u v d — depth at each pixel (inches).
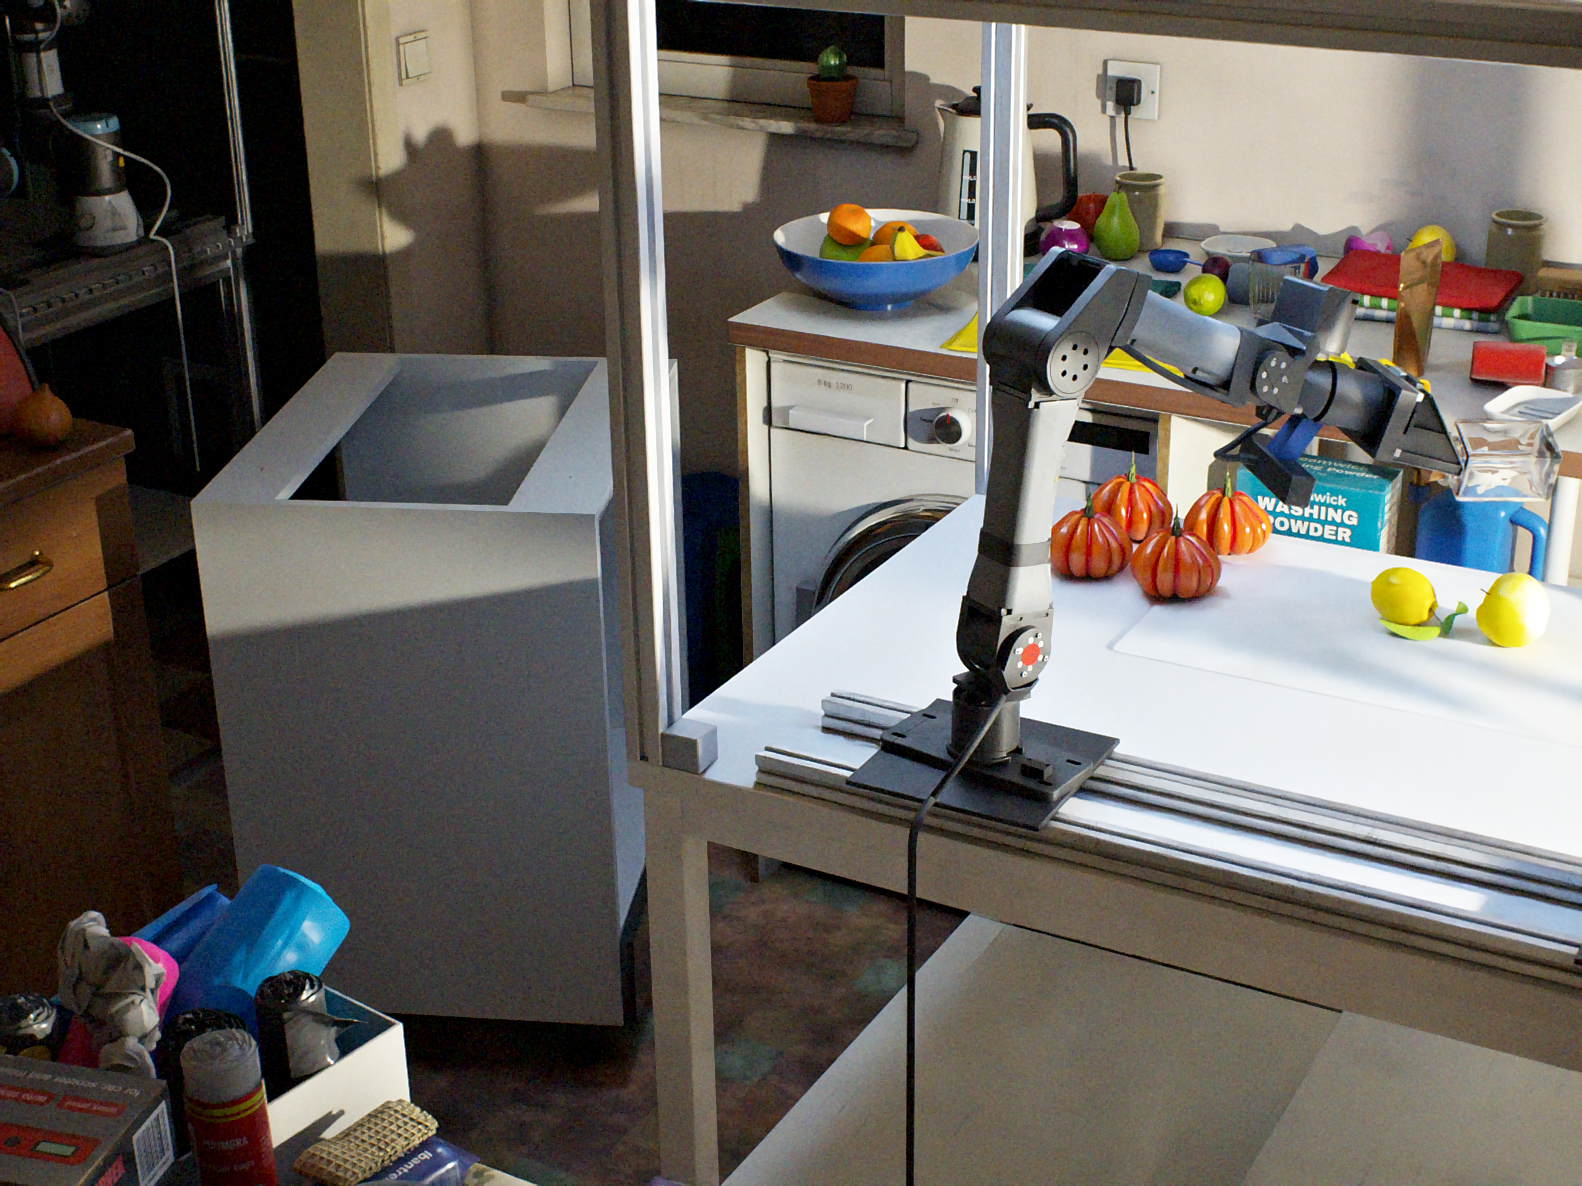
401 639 111.86
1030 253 136.03
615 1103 119.75
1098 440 119.69
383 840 116.54
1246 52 133.63
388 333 158.96
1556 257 128.83
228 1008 65.99
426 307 162.20
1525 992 71.15
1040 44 139.88
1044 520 78.83
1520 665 91.81
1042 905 79.55
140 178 183.25
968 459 124.12
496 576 109.91
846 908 137.11
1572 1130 91.26
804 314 126.19
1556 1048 71.75
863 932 134.63
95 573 114.47
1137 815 81.37
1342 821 78.44
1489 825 80.24
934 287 124.41
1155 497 103.94
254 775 115.93
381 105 153.21
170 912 69.18
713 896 138.62
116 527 115.14
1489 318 120.68
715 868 141.65
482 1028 126.22
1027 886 79.08
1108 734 87.13
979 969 114.02
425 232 160.53
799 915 136.47
